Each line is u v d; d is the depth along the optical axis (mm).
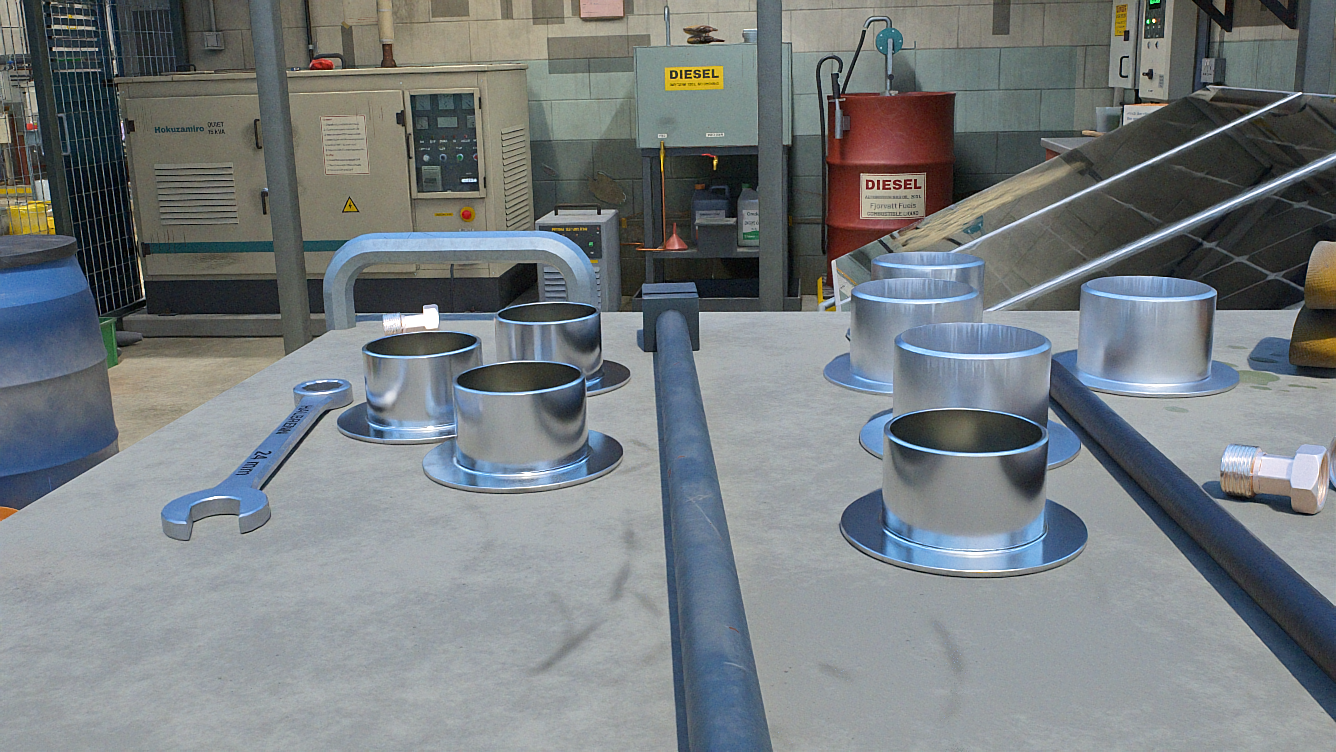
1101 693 436
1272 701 426
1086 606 505
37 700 451
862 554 565
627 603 521
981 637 481
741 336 1013
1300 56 3346
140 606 530
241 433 781
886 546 564
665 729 422
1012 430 600
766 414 790
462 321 1104
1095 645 471
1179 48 4532
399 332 1003
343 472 700
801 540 583
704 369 909
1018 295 2292
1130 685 441
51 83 5699
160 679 465
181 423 807
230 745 418
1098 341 834
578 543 587
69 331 2864
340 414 818
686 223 6219
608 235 5532
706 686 384
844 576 541
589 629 498
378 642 491
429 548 586
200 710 442
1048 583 528
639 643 485
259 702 446
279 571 564
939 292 896
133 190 5569
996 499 547
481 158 5332
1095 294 831
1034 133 5922
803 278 6226
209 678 465
